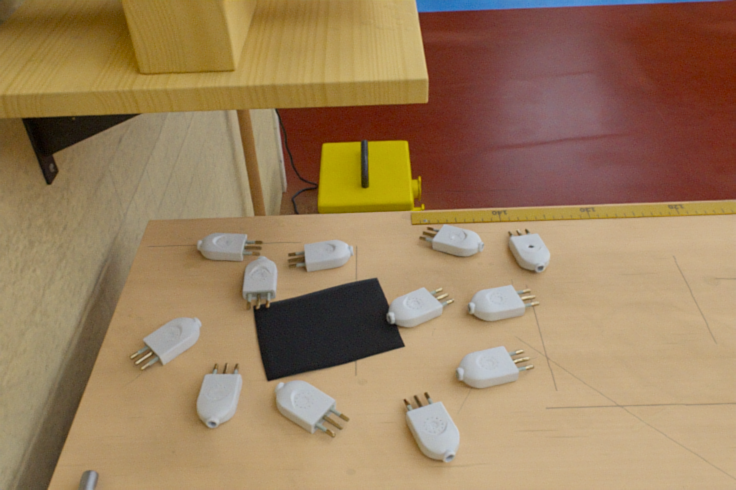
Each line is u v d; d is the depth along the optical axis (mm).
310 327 683
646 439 576
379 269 747
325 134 2621
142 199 947
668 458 562
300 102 502
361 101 502
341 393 623
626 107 2698
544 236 780
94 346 773
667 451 566
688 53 3036
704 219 793
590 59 3024
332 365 644
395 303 684
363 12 587
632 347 652
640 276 725
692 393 610
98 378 645
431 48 3164
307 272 747
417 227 800
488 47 3151
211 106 503
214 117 1389
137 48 497
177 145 1123
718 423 585
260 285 714
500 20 3378
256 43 546
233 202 1545
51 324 674
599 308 692
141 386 636
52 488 560
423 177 2382
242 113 1490
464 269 743
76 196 740
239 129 1525
